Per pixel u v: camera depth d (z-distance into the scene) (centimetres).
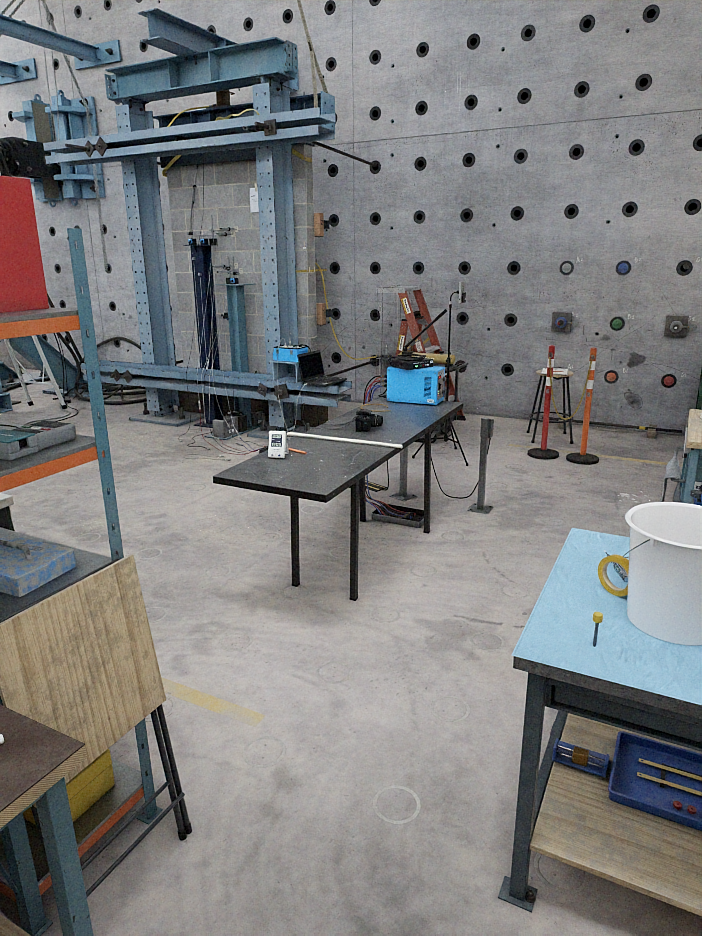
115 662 165.2
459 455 549.9
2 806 103.1
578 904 169.6
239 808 200.5
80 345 938.6
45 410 729.3
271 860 183.0
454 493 462.7
